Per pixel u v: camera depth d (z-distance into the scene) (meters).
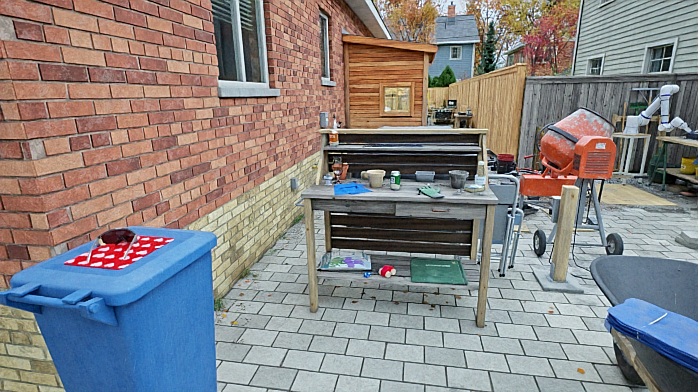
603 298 2.761
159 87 2.122
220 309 2.709
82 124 1.646
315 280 2.603
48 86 1.490
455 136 2.653
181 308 1.503
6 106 1.386
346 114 7.379
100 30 1.723
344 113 7.342
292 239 4.002
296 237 4.062
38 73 1.456
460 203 2.256
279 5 3.855
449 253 2.900
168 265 1.379
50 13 1.496
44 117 1.478
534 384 1.964
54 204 1.529
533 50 19.754
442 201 2.242
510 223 2.869
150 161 2.070
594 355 2.171
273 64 3.759
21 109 1.391
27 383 1.802
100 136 1.740
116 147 1.835
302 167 4.782
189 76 2.395
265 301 2.805
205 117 2.587
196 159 2.498
